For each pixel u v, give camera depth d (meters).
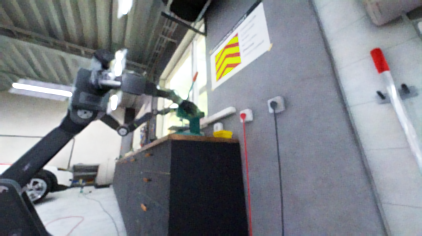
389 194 0.565
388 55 0.613
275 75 0.979
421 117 0.528
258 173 0.993
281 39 0.976
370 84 0.646
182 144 0.904
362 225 0.573
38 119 6.089
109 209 2.783
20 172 0.619
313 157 0.739
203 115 2.006
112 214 2.488
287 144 0.855
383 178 0.583
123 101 7.097
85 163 6.349
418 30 0.557
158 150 1.069
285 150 0.860
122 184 2.861
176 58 3.342
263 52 1.086
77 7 2.919
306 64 0.823
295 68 0.872
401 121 0.521
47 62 4.324
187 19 1.680
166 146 0.929
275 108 0.889
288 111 0.875
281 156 0.876
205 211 0.874
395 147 0.568
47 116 6.258
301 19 0.880
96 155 6.810
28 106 6.029
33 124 5.975
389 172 0.572
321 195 0.692
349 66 0.713
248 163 1.074
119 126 1.208
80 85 0.804
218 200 0.939
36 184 3.408
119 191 3.198
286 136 0.866
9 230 0.548
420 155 0.470
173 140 0.879
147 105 4.805
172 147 0.865
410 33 0.572
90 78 0.816
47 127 6.172
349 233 0.600
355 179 0.605
